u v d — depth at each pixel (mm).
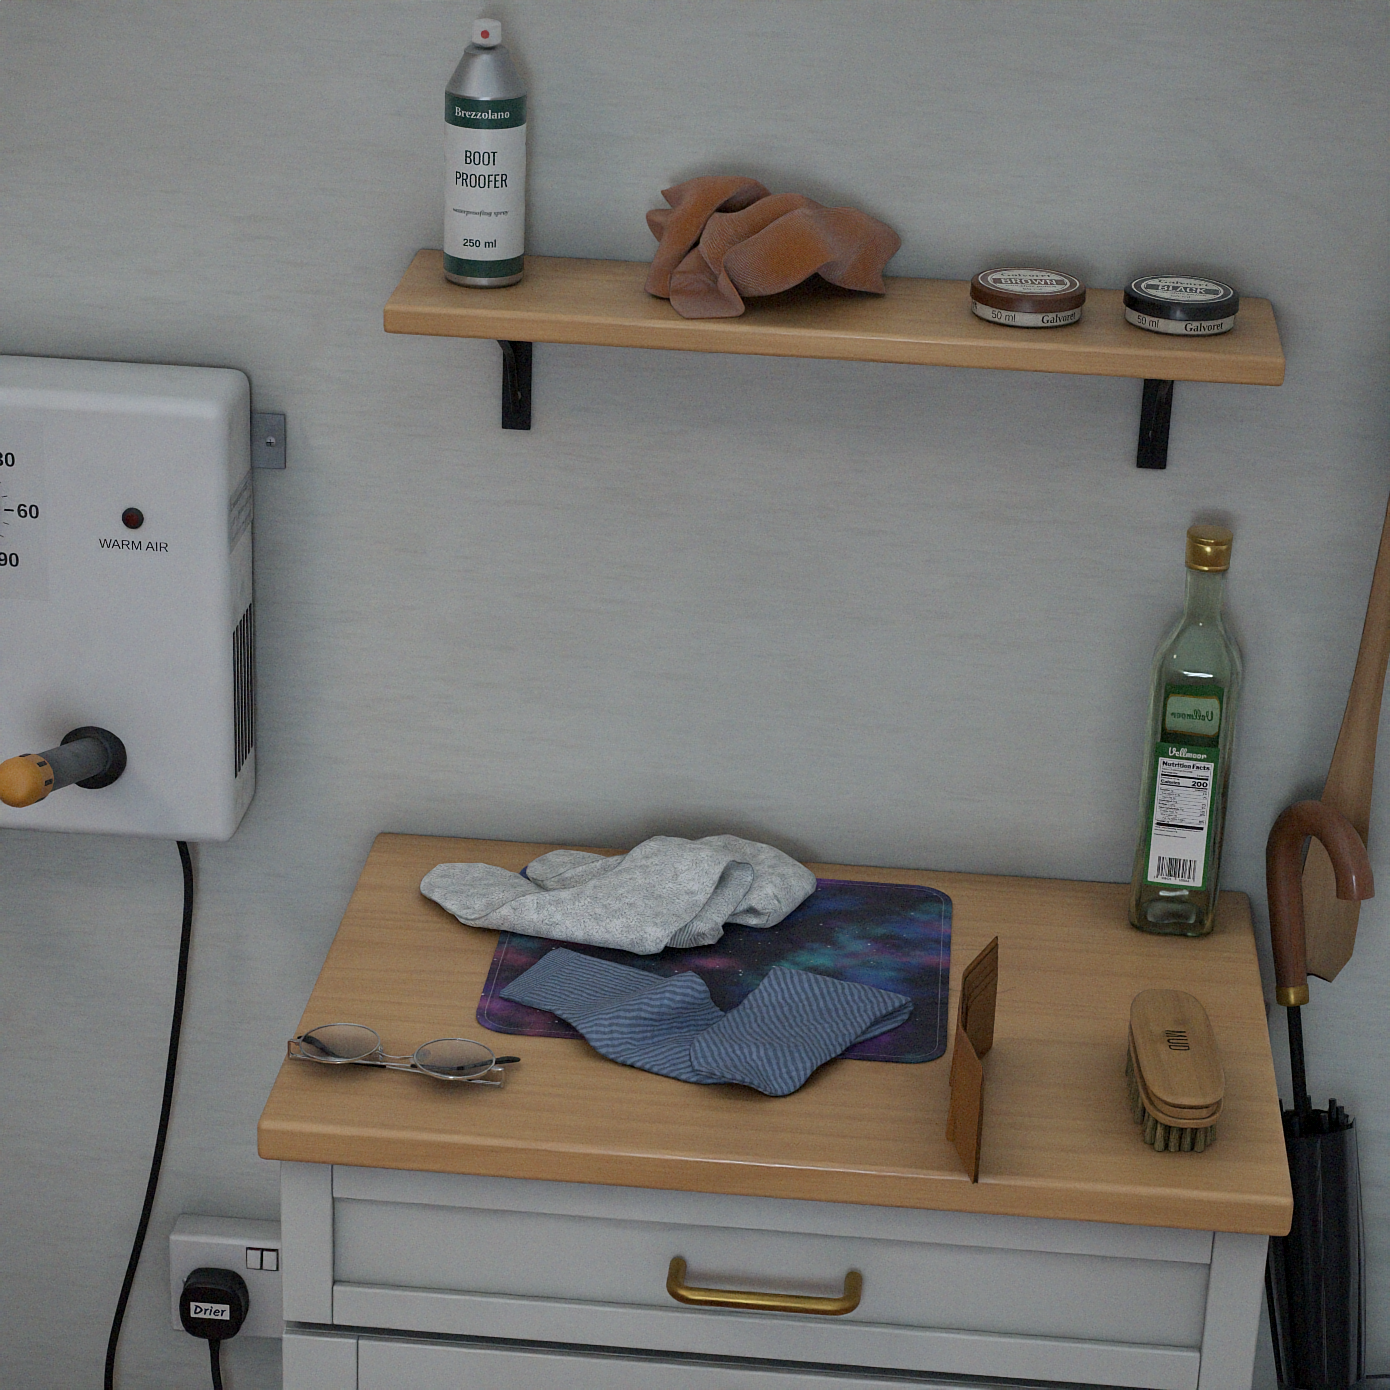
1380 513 2359
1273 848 2402
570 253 2339
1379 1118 2534
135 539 2342
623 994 2270
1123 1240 2111
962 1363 2154
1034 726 2440
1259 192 2283
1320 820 2350
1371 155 2267
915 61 2269
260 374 2391
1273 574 2382
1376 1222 2567
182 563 2346
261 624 2462
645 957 2334
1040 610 2407
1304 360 2323
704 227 2237
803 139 2296
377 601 2447
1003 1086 2188
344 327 2372
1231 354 2180
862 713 2448
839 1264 2144
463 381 2380
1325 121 2261
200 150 2334
